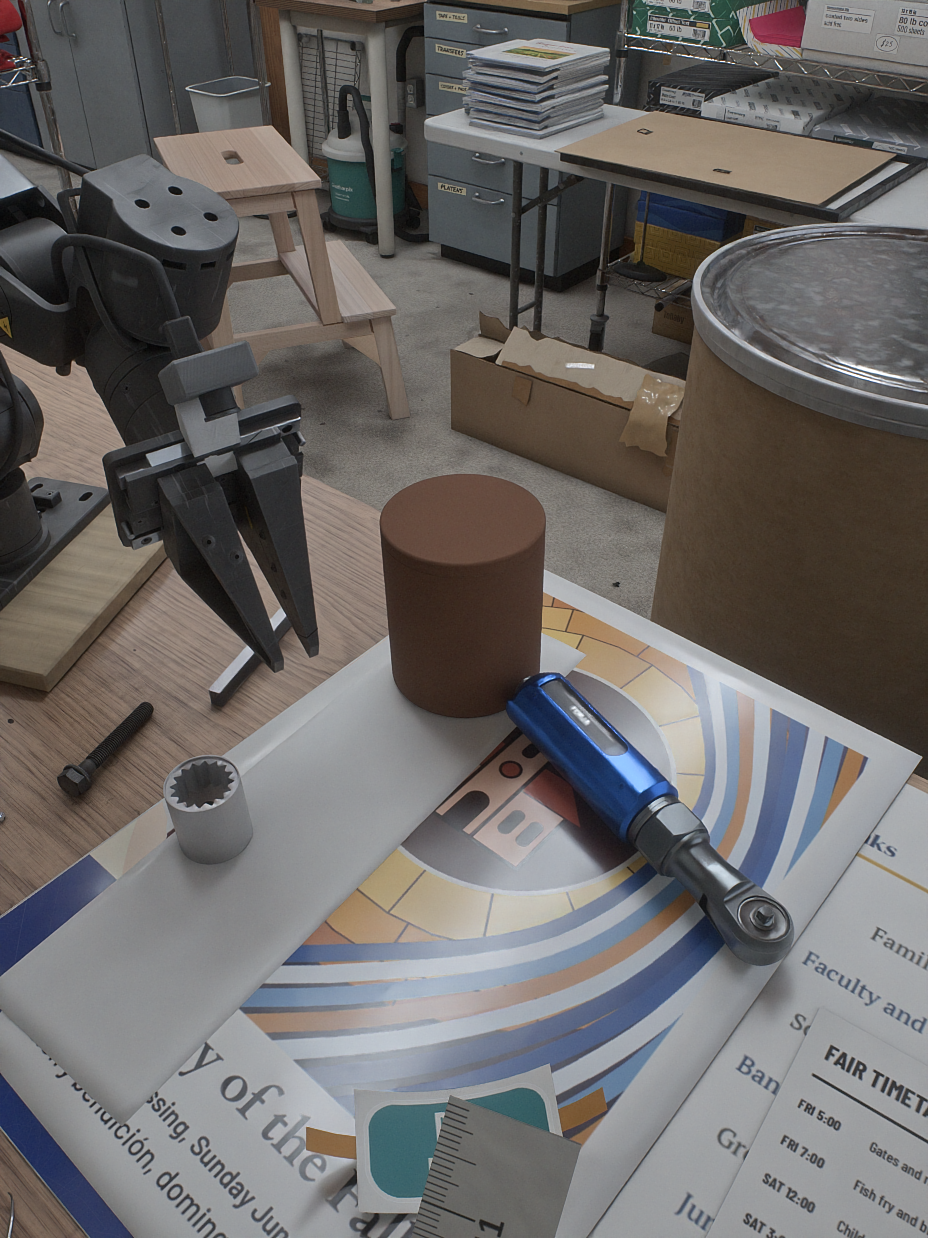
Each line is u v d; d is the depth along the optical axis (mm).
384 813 587
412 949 519
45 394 998
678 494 1352
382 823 582
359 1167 426
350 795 598
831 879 550
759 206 2036
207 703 661
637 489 2473
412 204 4055
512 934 526
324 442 2731
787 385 1065
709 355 1190
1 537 715
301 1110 455
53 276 537
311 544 798
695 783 604
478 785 604
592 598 741
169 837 575
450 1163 219
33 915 535
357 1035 483
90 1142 444
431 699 638
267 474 485
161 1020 488
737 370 1126
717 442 1209
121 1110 455
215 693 660
